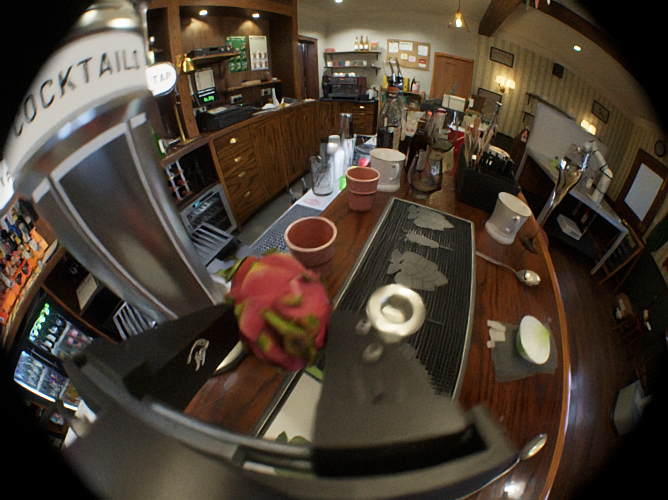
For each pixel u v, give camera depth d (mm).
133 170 87
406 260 335
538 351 198
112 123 56
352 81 2667
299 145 2300
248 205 1916
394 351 72
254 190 1920
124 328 252
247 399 197
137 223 102
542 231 834
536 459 86
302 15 1730
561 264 1583
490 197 427
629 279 910
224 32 1089
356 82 2658
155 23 464
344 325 95
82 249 69
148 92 74
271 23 1434
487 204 445
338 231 404
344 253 364
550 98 1484
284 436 160
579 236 1511
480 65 1831
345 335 85
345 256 360
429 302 280
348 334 86
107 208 75
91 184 59
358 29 2159
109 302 1064
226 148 1417
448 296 285
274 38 1619
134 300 124
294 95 2192
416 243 364
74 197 51
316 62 2590
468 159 425
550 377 171
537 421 130
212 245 413
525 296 283
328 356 70
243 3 812
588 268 1492
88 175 55
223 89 1536
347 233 400
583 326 1006
